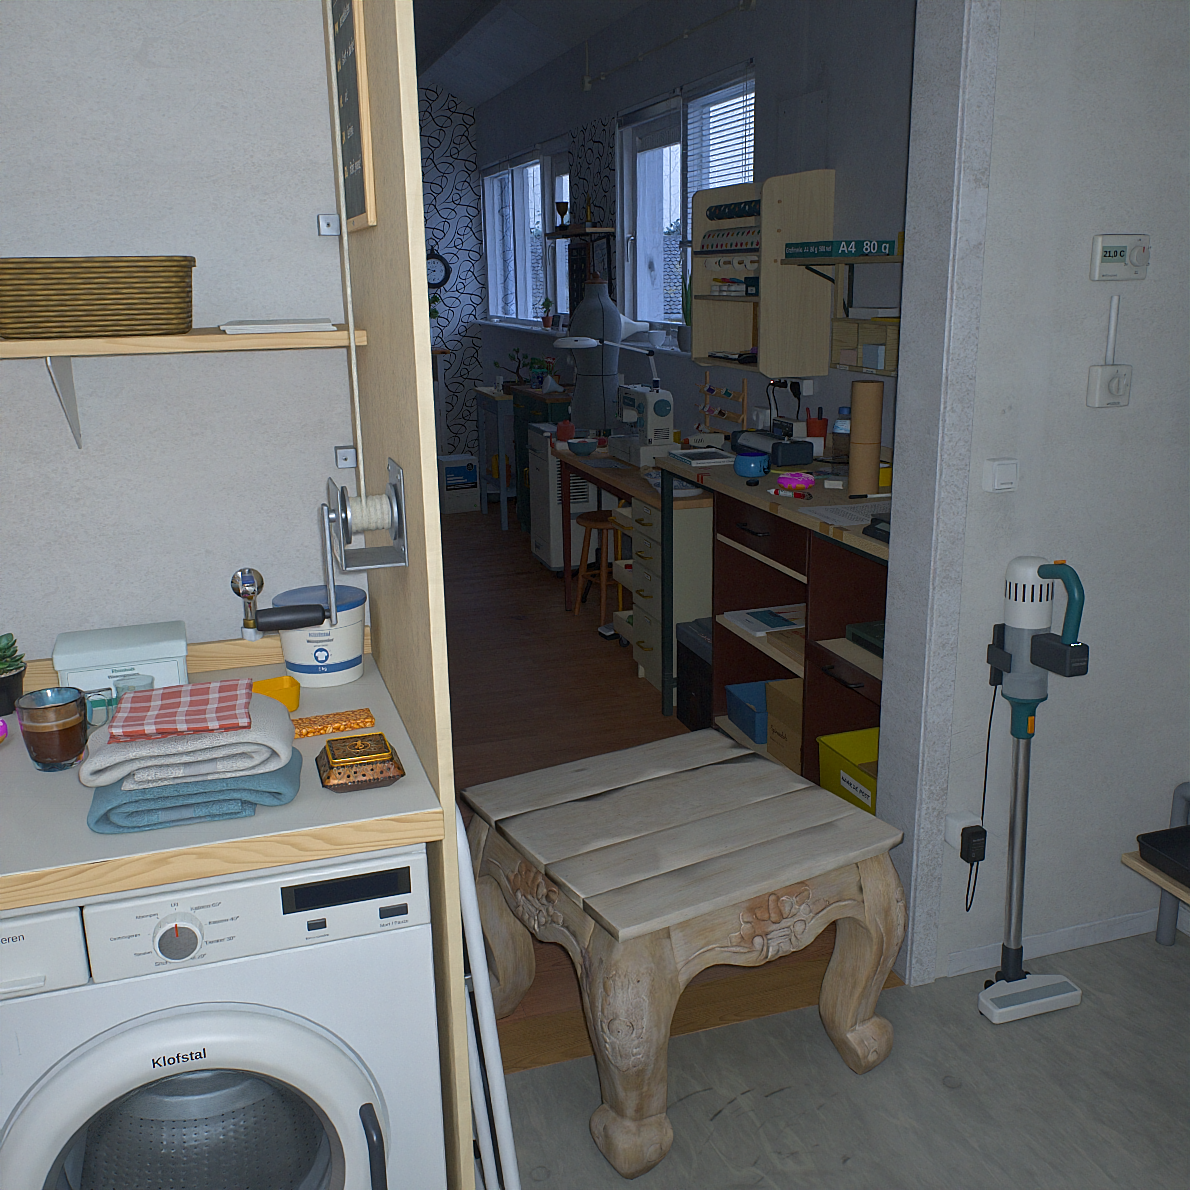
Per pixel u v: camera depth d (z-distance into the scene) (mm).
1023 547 2333
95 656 1650
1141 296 2273
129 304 1508
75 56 1626
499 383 7022
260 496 1850
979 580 2320
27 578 1773
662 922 1863
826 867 2026
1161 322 2302
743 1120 2129
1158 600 2475
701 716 3823
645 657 4302
